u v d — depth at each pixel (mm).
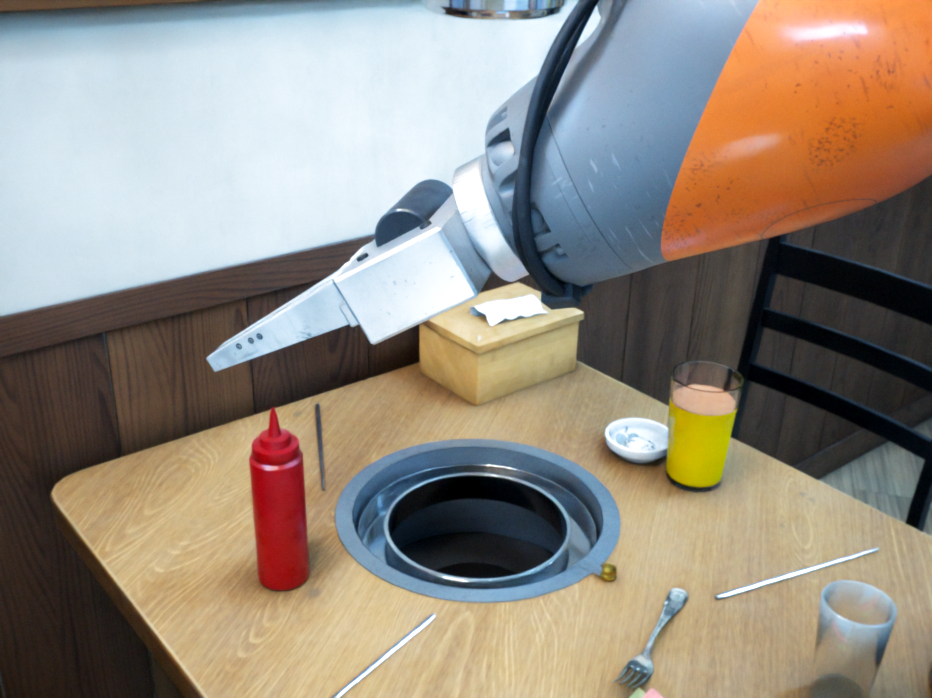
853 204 422
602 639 1031
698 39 396
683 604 1081
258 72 1292
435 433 1405
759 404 2371
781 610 1078
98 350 1288
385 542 1268
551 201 440
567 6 1578
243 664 989
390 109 1437
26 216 1173
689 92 401
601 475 1314
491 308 1500
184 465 1317
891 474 2719
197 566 1127
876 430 1779
